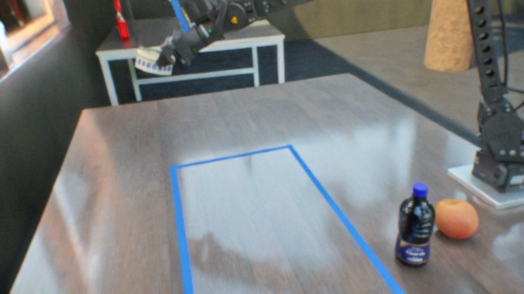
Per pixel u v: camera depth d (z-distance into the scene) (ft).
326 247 2.637
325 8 19.449
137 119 4.814
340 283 2.363
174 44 3.020
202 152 3.950
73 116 6.714
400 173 3.408
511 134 2.845
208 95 5.469
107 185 3.493
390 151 3.763
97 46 9.726
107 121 4.804
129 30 10.435
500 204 2.890
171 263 2.588
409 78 13.614
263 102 5.118
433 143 3.861
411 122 4.315
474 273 2.395
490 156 3.012
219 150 3.969
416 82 13.208
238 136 4.239
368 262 2.503
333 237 2.721
